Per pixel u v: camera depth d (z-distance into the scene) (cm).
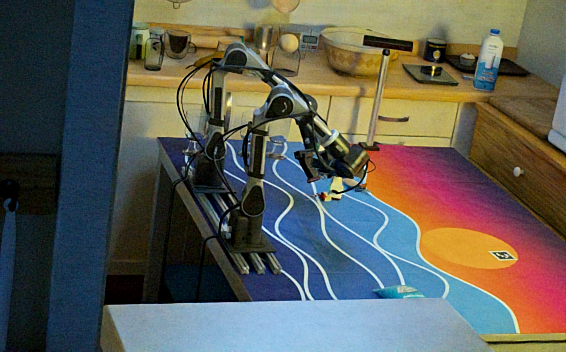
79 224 161.1
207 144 345.3
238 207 342.4
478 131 425.9
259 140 305.4
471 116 435.8
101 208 161.1
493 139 415.3
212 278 409.0
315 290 301.7
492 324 297.8
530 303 312.8
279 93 301.4
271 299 293.3
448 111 432.2
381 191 376.5
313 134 302.0
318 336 223.6
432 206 370.4
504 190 394.1
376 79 428.7
